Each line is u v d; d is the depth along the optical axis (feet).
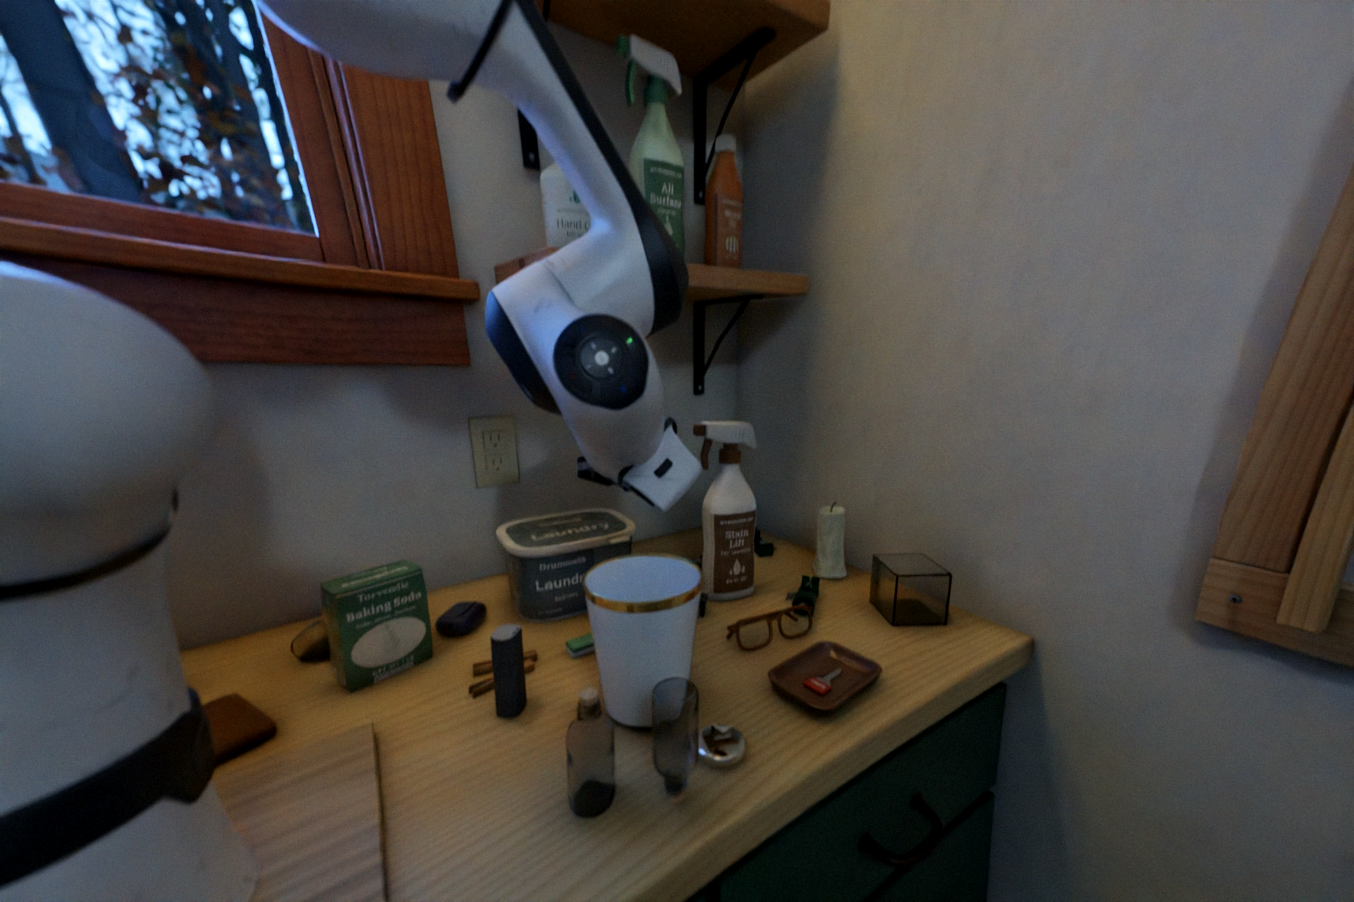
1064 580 2.332
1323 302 1.706
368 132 2.341
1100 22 2.056
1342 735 1.868
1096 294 2.116
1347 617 1.765
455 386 2.752
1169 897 2.291
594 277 1.449
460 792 1.600
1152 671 2.169
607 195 1.415
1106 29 2.045
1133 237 2.025
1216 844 2.146
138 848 1.120
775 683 1.972
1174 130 1.933
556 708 1.932
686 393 3.577
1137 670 2.203
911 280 2.662
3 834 0.988
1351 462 1.650
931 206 2.547
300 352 2.352
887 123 2.674
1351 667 1.825
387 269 2.451
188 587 2.374
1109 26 2.039
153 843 1.140
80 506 0.849
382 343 2.499
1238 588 1.909
